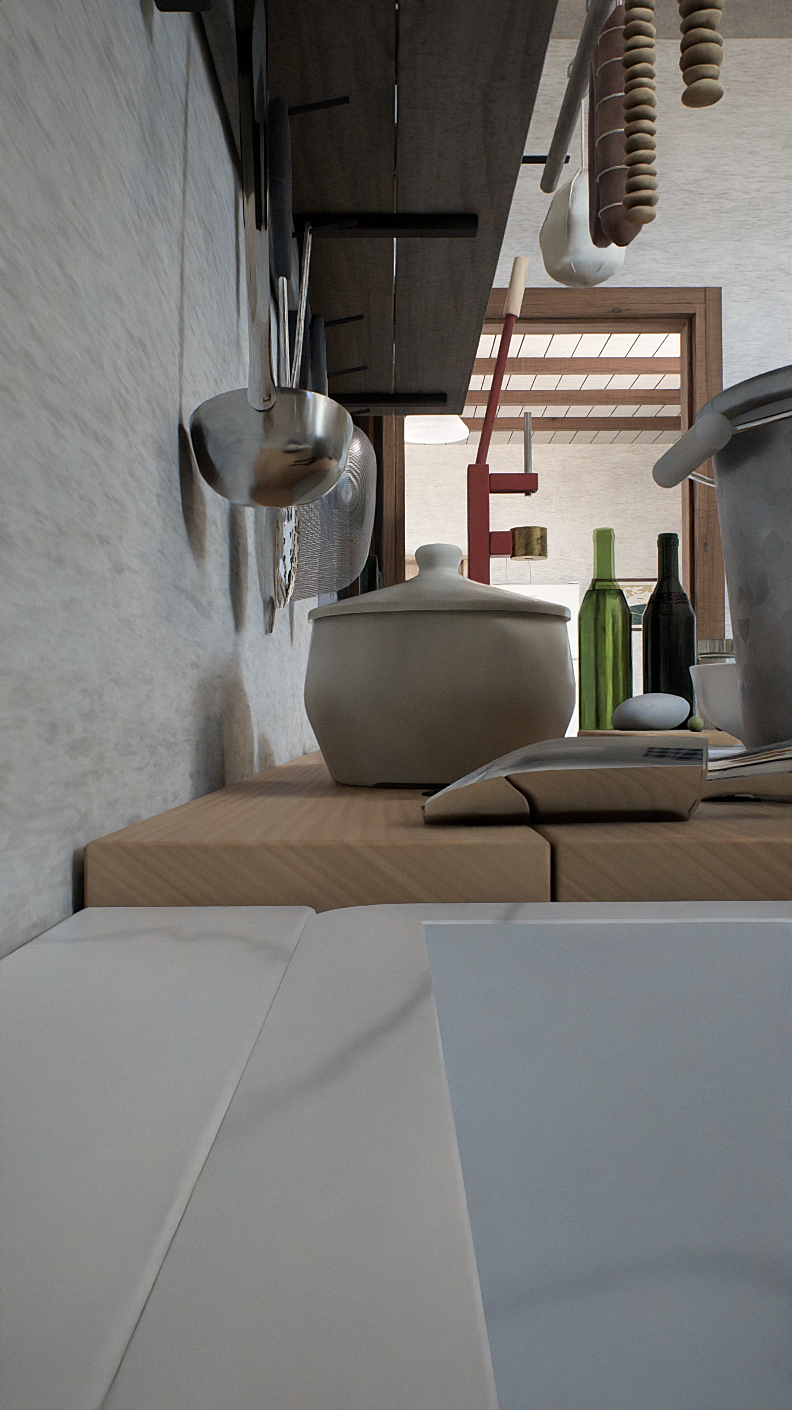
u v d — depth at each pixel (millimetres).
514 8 806
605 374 5946
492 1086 353
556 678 693
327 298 1356
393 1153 164
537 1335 350
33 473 355
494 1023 353
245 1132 173
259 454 586
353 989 264
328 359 1584
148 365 526
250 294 586
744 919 355
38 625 359
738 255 3147
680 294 3132
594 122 1599
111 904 392
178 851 393
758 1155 353
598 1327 351
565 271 1792
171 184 584
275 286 1055
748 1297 351
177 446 596
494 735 672
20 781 340
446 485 7747
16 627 338
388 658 669
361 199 1099
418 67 878
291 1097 189
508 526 7746
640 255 3145
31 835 350
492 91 912
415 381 1690
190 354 637
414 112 942
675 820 454
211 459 596
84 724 412
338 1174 157
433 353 1562
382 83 899
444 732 666
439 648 664
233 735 801
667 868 394
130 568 486
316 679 705
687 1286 351
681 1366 350
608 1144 352
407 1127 175
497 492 2049
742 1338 351
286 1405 104
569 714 714
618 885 394
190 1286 126
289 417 584
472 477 2022
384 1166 159
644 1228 352
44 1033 229
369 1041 221
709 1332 351
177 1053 214
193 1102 187
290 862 393
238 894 393
